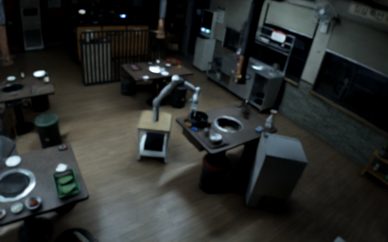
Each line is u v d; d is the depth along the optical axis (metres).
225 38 6.397
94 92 4.856
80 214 2.453
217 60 6.268
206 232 2.554
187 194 2.983
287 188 2.718
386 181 3.518
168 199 2.866
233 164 3.619
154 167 3.297
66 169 2.049
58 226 2.266
